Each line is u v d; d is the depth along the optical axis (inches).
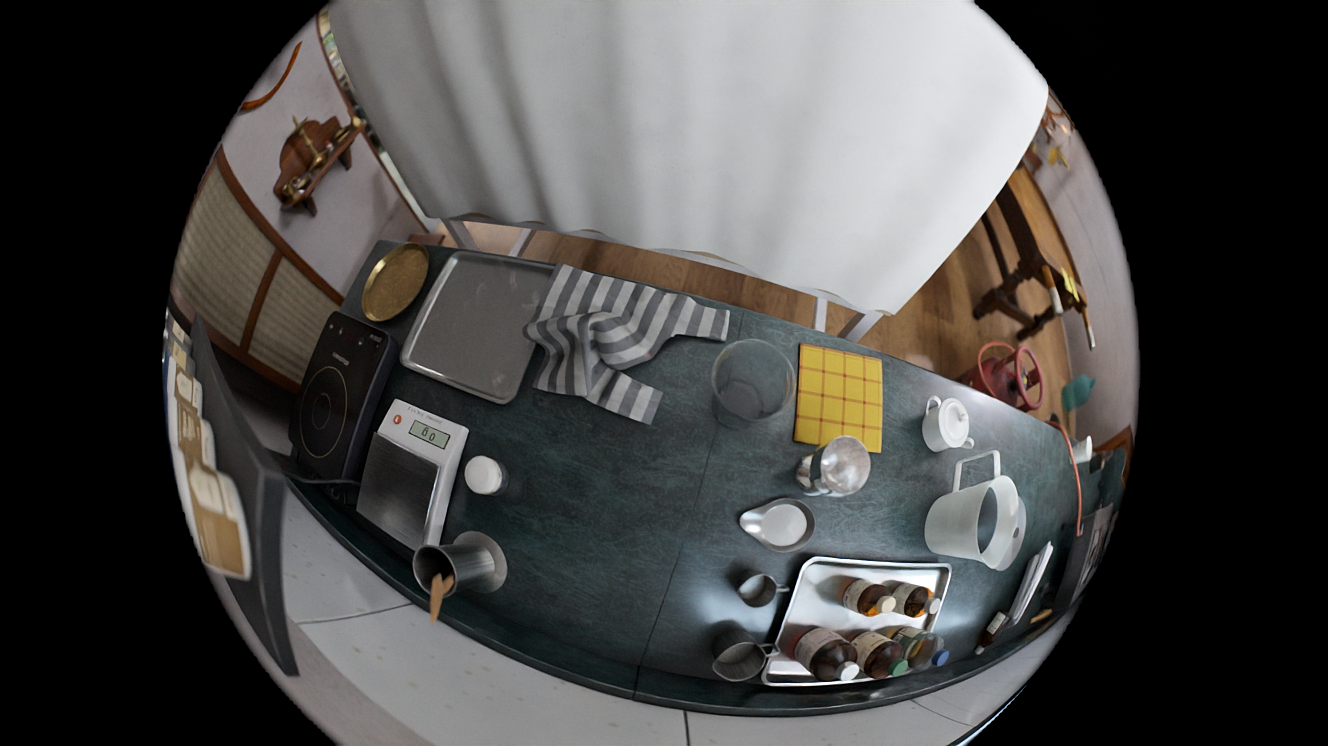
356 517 22.19
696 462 23.81
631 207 28.11
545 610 20.50
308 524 16.12
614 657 19.28
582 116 21.04
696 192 25.64
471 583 18.01
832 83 13.24
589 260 67.36
